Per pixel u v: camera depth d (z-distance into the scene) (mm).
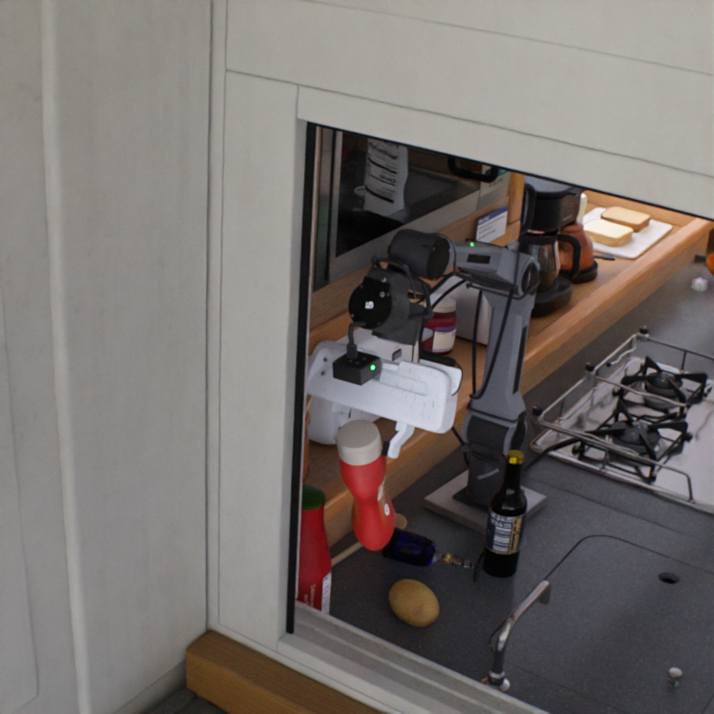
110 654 1379
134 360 1264
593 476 2070
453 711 1383
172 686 1542
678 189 1004
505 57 1049
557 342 2374
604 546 1882
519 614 1552
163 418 1336
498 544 1764
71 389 1194
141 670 1442
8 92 1032
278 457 1370
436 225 1778
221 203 1287
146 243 1225
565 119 1038
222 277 1322
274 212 1251
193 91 1215
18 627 1242
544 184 2452
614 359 2494
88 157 1118
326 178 1513
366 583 1763
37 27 1036
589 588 1781
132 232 1202
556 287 2575
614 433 2139
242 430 1387
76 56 1065
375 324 1444
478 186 1851
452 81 1086
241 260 1299
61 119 1074
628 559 1853
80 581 1295
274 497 1396
